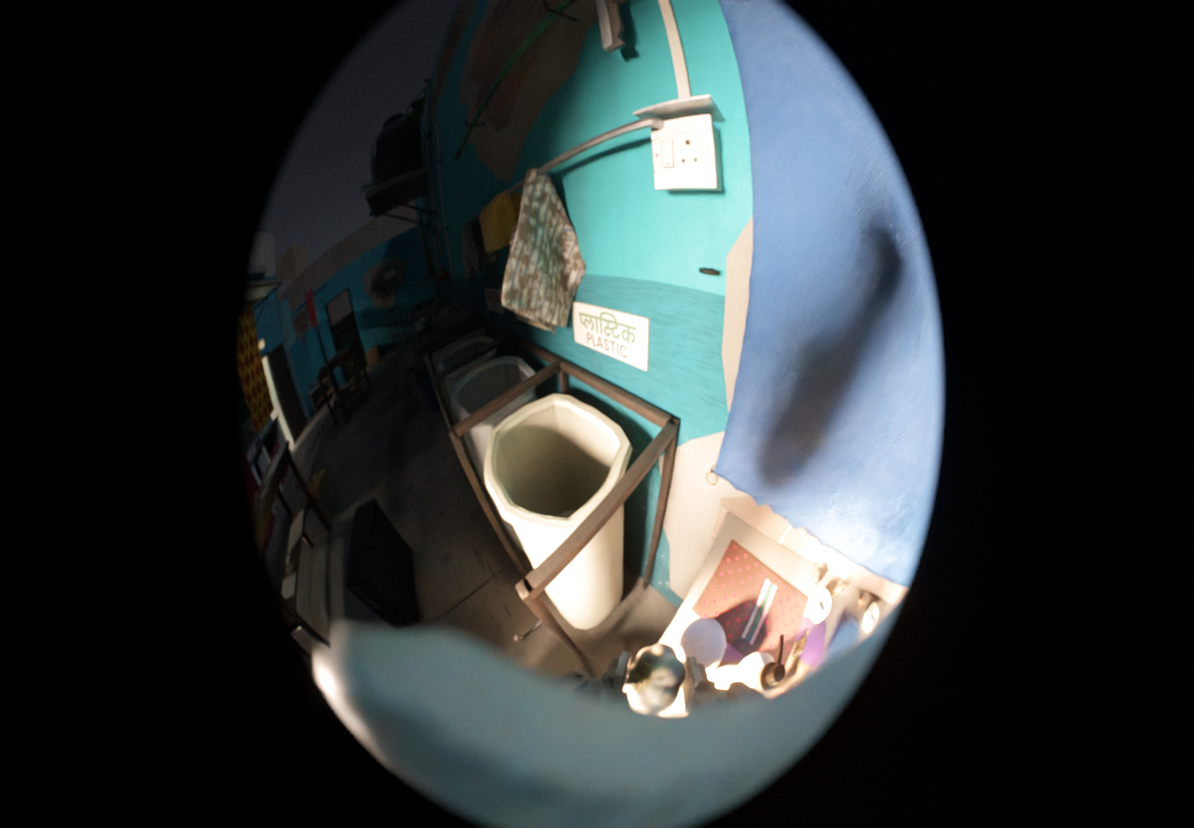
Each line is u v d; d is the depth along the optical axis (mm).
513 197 556
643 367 475
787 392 231
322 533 748
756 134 143
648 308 423
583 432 618
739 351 311
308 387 2424
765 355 246
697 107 173
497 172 646
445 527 1080
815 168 100
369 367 3726
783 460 259
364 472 1367
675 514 559
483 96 531
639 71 222
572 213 476
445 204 1335
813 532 221
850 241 97
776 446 265
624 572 887
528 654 636
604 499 334
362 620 483
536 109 409
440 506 1189
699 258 312
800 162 113
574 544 284
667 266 361
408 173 1394
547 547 406
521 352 973
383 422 1968
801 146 102
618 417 610
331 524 857
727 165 217
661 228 341
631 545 817
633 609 758
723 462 362
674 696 79
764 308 230
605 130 327
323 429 1993
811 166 104
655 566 735
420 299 4692
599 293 507
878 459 103
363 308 3514
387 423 1944
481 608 767
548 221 460
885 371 87
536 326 788
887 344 78
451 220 1294
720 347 336
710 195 257
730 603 275
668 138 226
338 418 2203
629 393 531
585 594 507
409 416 2004
